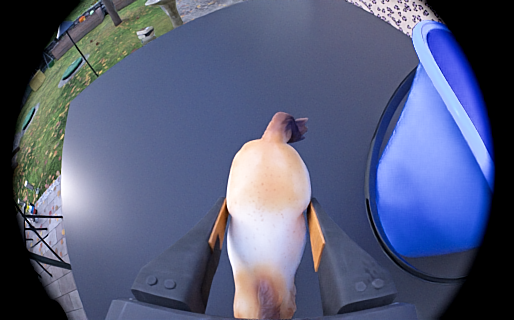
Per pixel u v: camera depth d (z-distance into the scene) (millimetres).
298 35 546
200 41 606
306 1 673
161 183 398
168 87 522
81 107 600
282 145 137
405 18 469
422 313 213
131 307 51
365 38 516
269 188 118
